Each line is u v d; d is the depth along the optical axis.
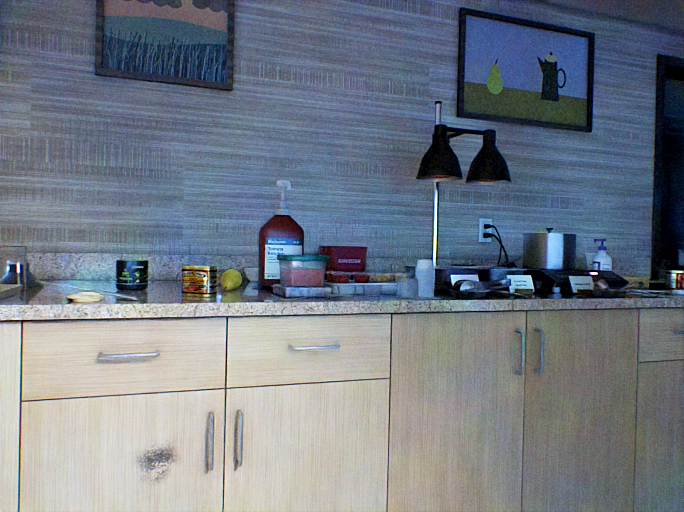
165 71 2.139
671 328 1.896
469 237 2.621
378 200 2.460
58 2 2.020
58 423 1.263
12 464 1.233
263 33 2.275
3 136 1.968
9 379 1.229
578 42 2.806
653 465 1.879
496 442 1.664
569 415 1.755
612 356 1.810
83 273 2.045
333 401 1.487
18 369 1.234
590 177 2.859
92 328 1.284
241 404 1.403
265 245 1.815
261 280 1.825
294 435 1.452
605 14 2.856
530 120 2.698
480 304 1.608
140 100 2.120
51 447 1.259
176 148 2.167
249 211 2.268
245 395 1.406
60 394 1.264
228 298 1.473
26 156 1.993
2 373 1.224
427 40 2.529
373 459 1.529
